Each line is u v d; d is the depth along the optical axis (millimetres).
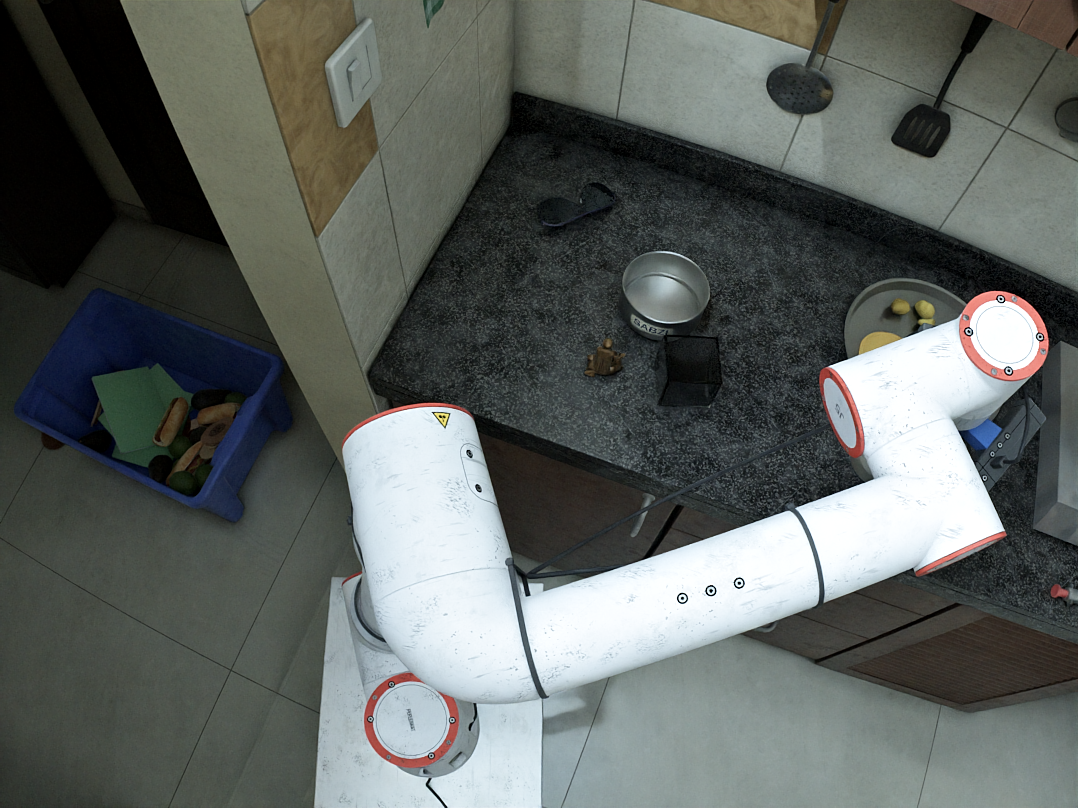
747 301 1184
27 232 1896
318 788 1006
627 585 532
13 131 1701
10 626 1676
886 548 515
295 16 608
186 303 2123
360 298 991
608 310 1167
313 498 1872
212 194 812
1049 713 1653
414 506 553
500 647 518
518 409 1087
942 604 1122
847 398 564
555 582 1799
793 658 1727
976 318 553
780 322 1169
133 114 1775
